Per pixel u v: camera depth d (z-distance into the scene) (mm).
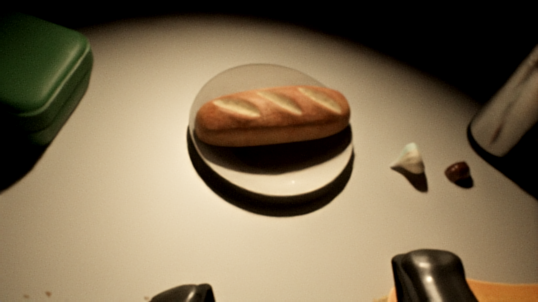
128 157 718
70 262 634
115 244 654
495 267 723
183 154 734
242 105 713
